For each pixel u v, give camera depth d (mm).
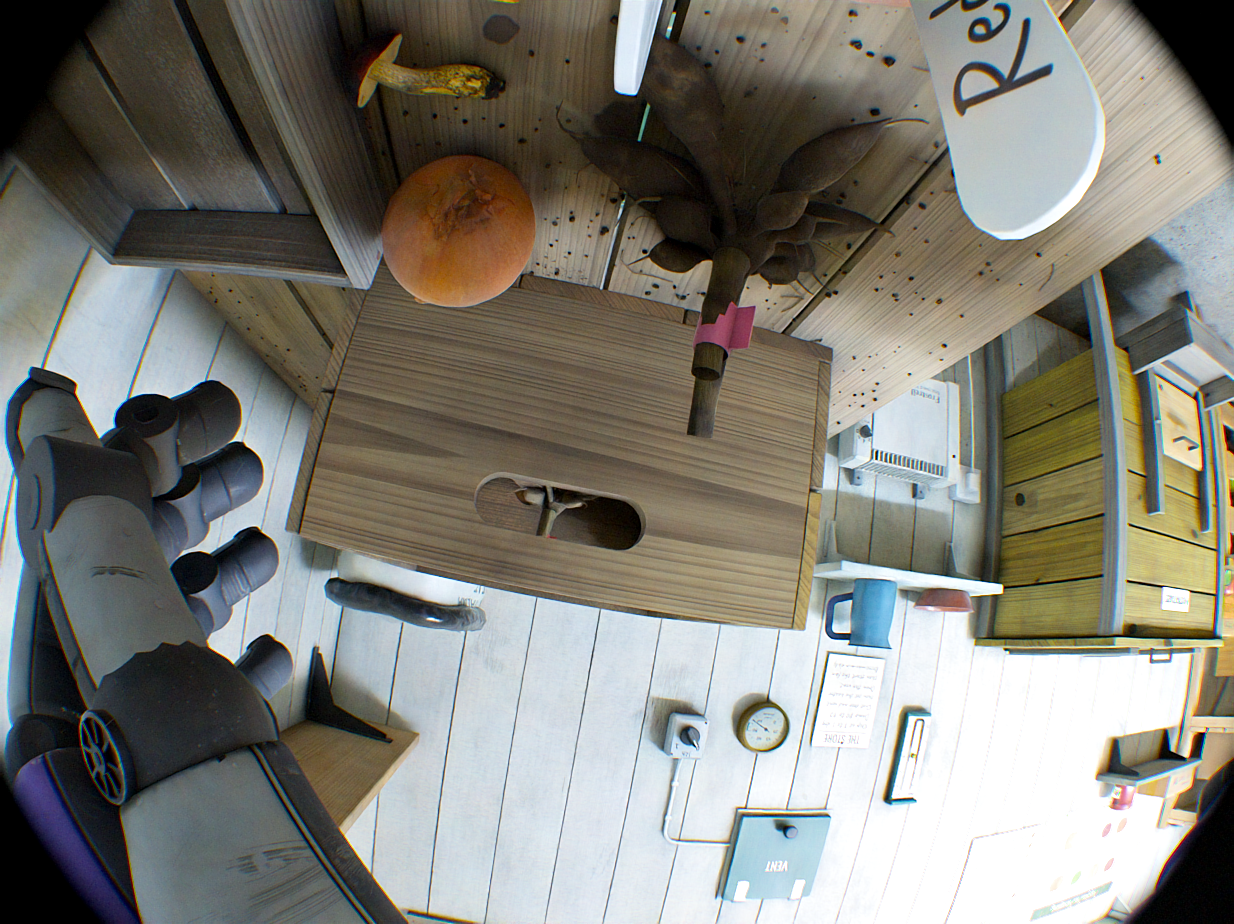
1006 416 1412
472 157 263
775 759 1224
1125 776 1206
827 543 1339
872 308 351
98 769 64
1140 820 1297
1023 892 1202
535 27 193
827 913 1148
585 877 1114
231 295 472
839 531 1354
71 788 67
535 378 375
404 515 346
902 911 1164
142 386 424
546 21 190
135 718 69
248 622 724
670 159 236
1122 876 1241
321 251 317
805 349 409
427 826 1097
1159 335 942
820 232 252
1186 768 1157
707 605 362
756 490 382
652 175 239
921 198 246
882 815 1220
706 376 235
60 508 85
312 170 220
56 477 85
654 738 1204
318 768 739
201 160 264
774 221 227
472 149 273
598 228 329
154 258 305
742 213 249
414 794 1110
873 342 392
